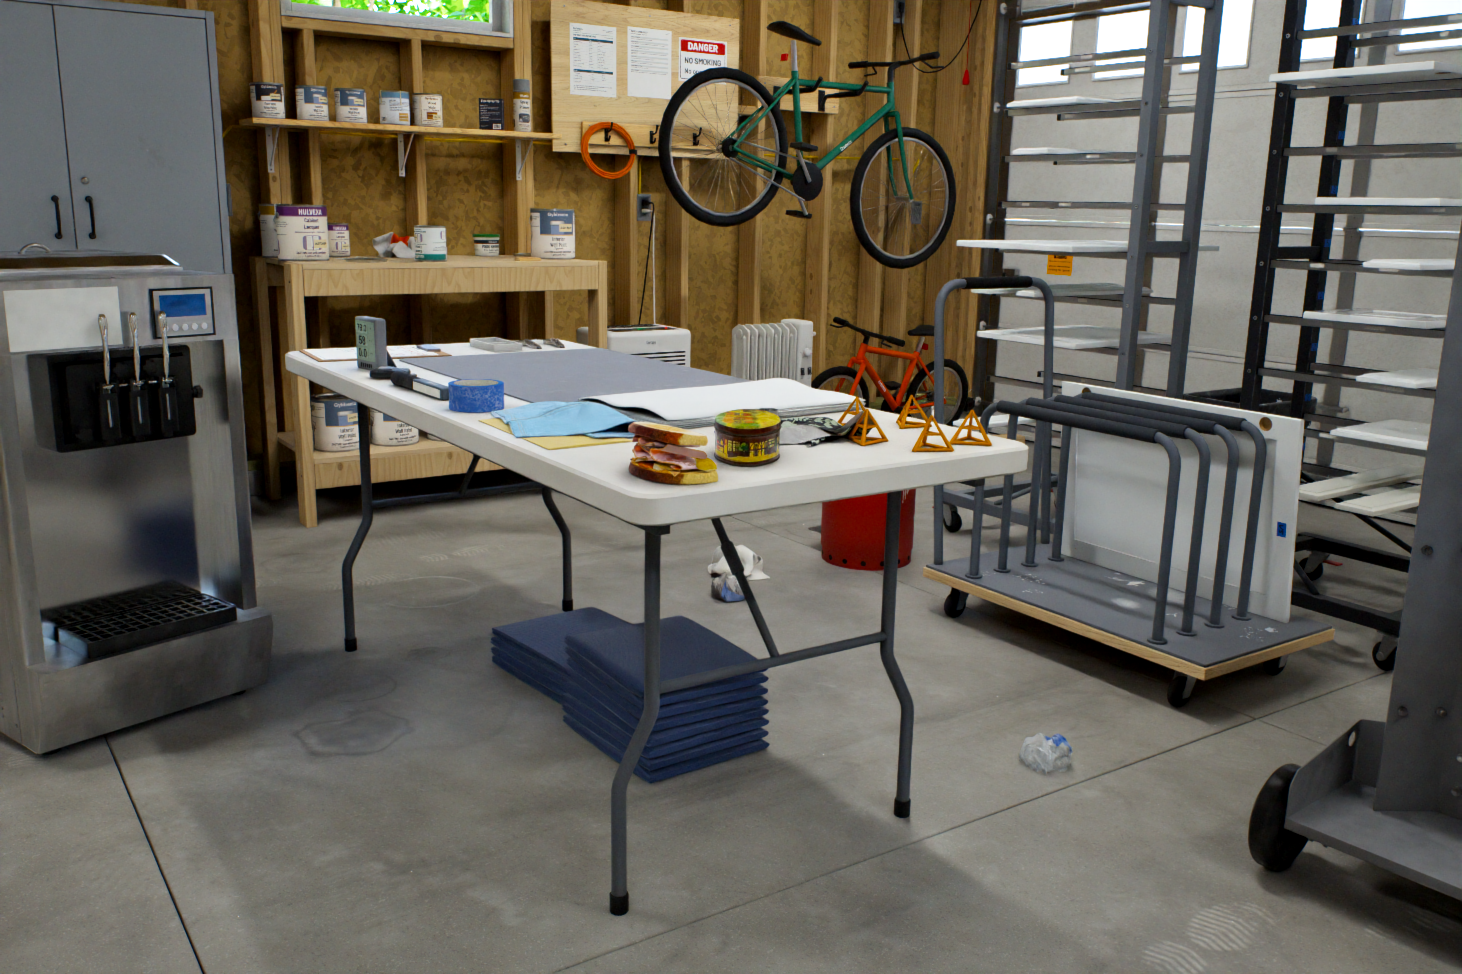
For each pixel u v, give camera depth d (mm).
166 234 3917
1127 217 5452
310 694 2832
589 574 3787
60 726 2453
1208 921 1995
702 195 5693
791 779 2460
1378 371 3455
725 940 1917
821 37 5809
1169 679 3028
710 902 2021
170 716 2697
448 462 4495
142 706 2585
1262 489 3017
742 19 5626
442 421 2194
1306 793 2108
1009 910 2015
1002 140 6000
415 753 2542
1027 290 3972
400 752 2545
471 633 3251
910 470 1886
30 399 2427
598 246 5446
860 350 5725
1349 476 3404
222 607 2698
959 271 6455
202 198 3955
